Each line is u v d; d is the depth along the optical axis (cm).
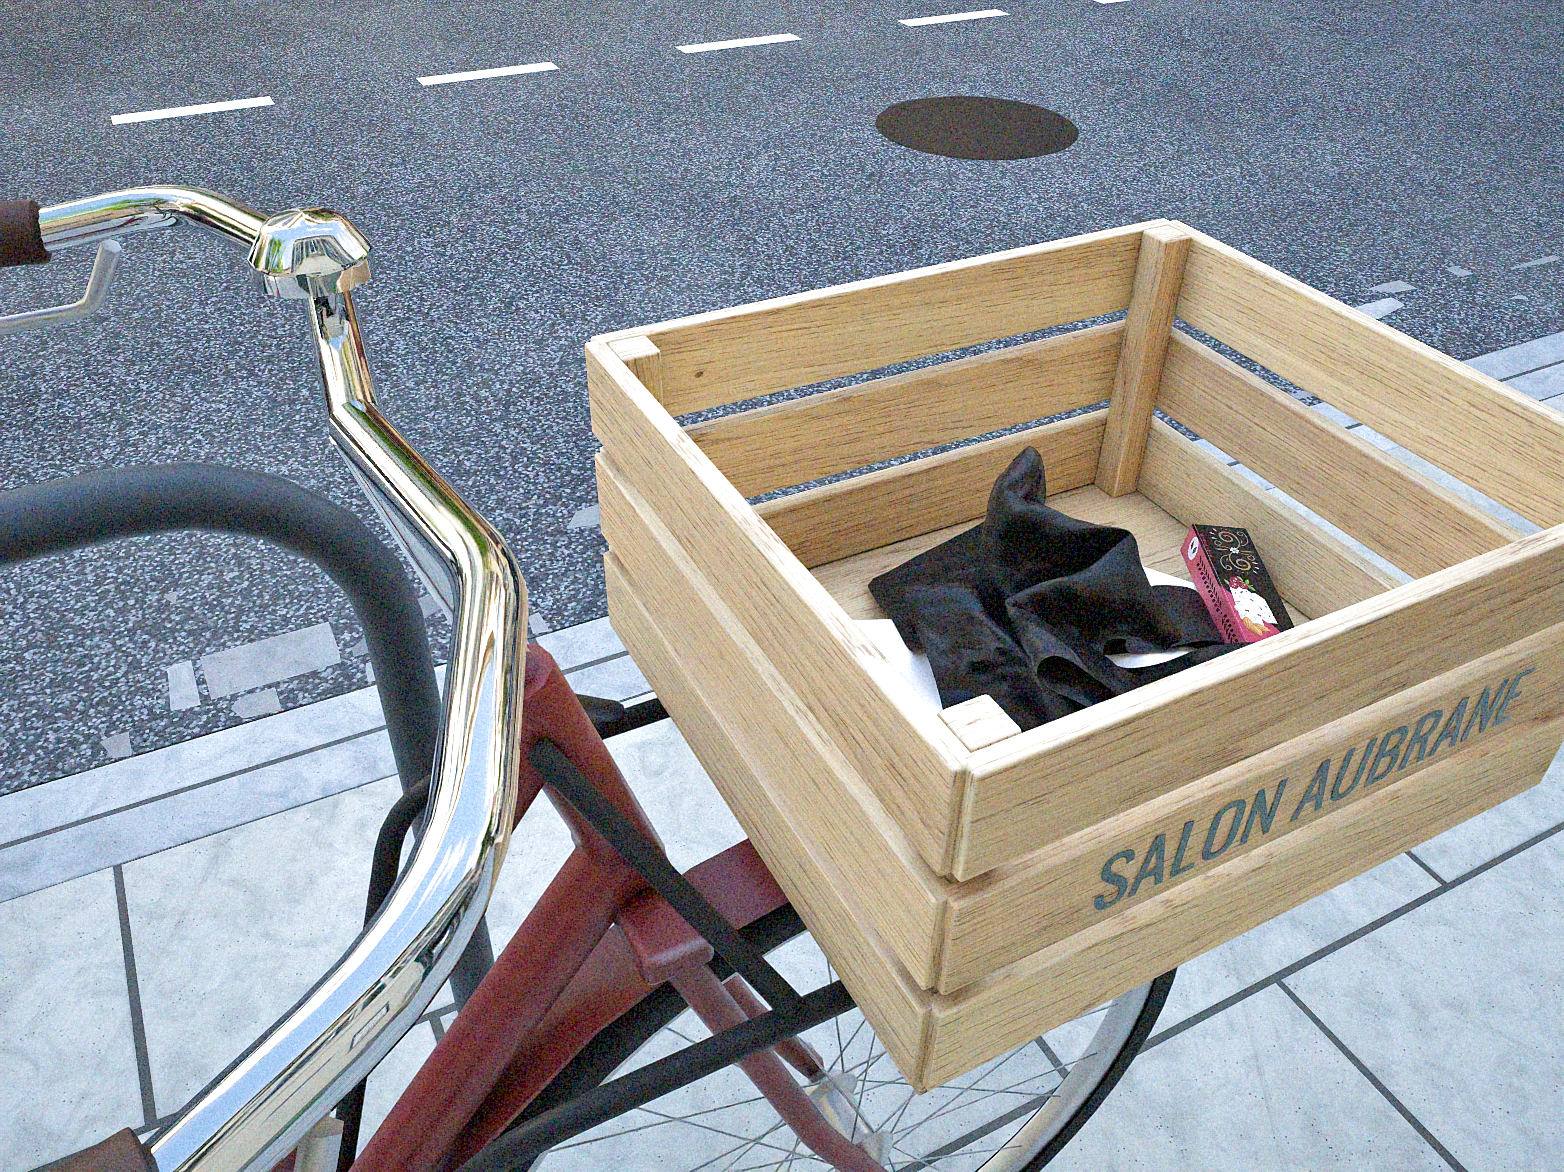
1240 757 53.6
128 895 157.2
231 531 87.5
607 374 69.2
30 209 62.5
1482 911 158.1
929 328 82.4
